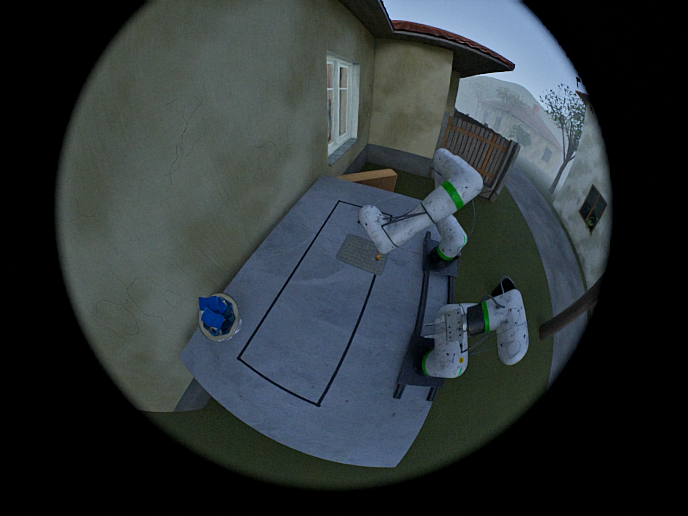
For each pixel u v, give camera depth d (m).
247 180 0.880
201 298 0.534
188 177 0.531
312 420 0.304
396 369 0.485
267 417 0.285
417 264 0.904
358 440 0.206
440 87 2.094
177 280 0.532
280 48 0.670
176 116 0.381
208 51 0.345
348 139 2.596
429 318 0.652
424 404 0.309
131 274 0.287
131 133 0.226
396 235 0.627
